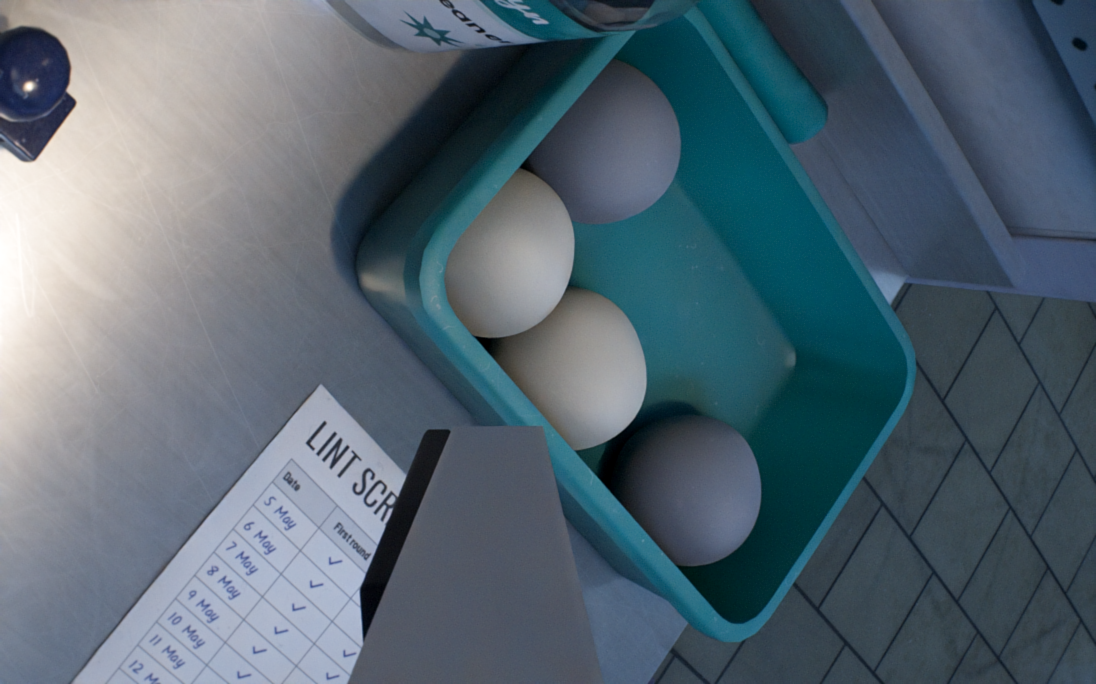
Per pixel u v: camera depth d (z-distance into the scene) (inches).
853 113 27.30
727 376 27.69
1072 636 103.91
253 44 21.15
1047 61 24.18
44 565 19.84
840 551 85.11
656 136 22.65
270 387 21.94
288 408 22.17
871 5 25.12
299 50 21.64
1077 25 21.72
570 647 2.23
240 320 21.51
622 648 26.96
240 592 21.87
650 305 26.30
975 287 31.41
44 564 19.84
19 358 19.36
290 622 22.47
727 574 25.94
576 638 2.27
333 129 22.16
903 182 28.17
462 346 20.49
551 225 21.82
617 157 22.46
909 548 89.34
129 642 20.74
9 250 19.12
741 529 24.80
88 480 20.19
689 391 27.11
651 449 24.92
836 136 28.29
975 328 91.26
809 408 27.78
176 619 21.21
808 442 27.17
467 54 23.53
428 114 23.19
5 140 18.28
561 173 22.68
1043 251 28.70
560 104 21.11
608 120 22.37
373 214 22.76
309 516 22.52
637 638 27.17
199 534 21.35
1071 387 99.47
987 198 27.77
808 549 25.47
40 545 19.78
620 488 25.09
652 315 26.36
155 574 20.99
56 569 19.97
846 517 85.10
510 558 2.71
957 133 27.52
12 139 18.29
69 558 20.09
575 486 22.15
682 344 26.88
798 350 28.48
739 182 25.32
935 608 91.92
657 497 24.51
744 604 25.19
